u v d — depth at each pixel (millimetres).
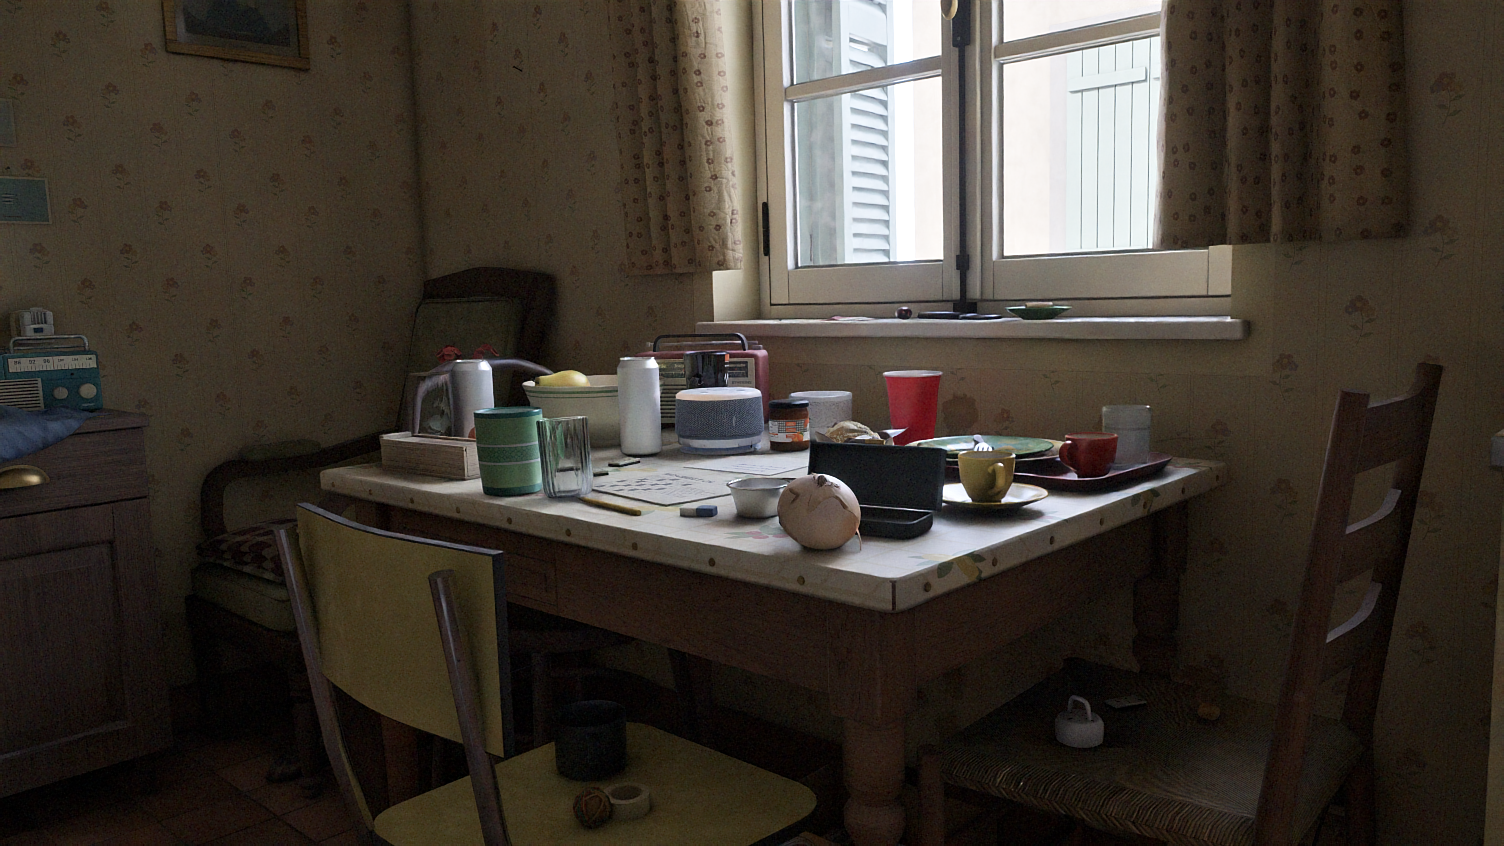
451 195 2917
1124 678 1534
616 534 1229
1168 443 1666
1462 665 1432
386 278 2965
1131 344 1689
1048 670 1850
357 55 2867
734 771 1275
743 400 1756
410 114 2986
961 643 1181
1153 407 1676
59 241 2402
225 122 2638
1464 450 1404
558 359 2678
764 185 2349
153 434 2565
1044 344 1789
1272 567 1582
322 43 2798
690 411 1760
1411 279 1423
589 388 1804
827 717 2204
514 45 2659
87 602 2157
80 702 2159
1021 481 1390
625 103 2272
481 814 914
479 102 2784
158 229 2545
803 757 2249
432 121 2940
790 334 2121
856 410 2068
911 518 1187
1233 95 1461
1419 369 1265
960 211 1998
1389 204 1390
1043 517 1214
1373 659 1324
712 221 2173
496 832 917
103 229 2463
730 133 2160
